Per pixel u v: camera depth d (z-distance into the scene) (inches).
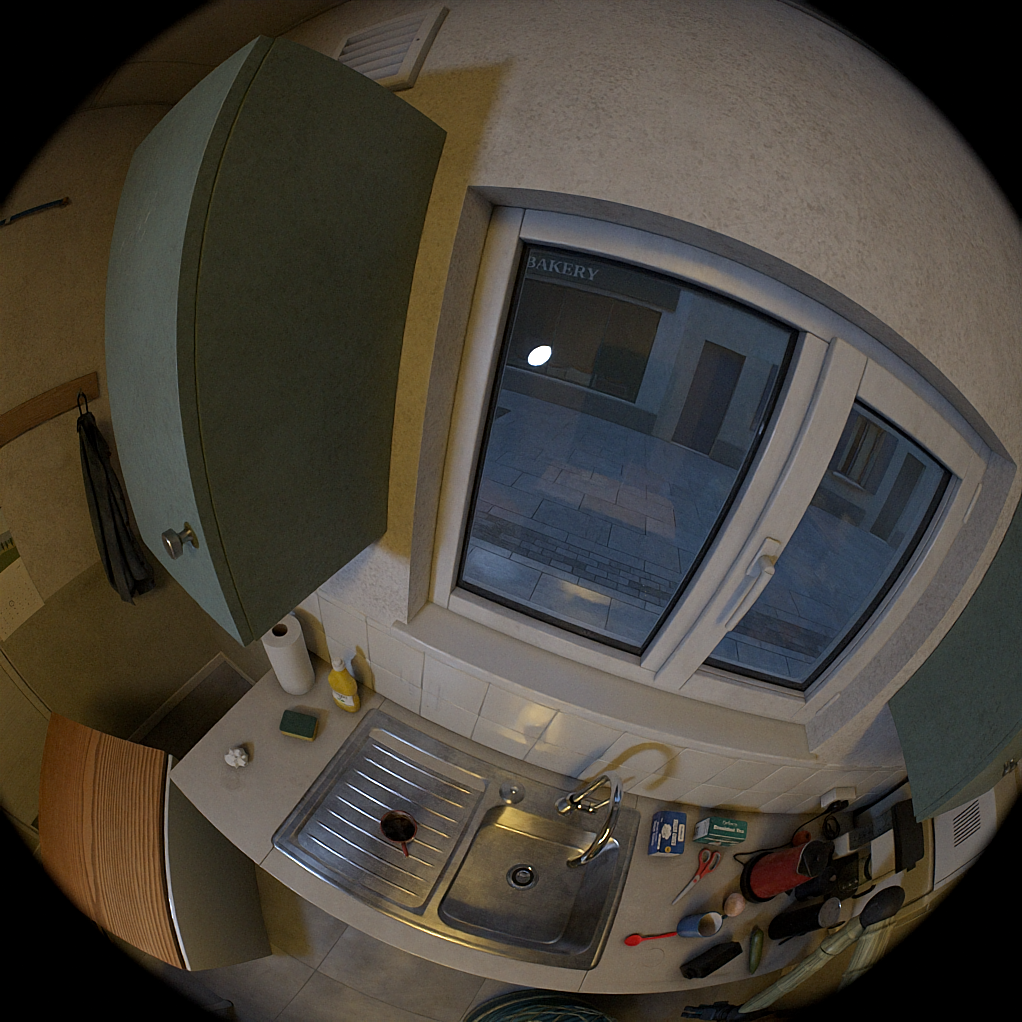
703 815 27.24
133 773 17.65
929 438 11.33
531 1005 13.87
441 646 27.43
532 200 14.58
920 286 7.06
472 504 26.82
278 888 27.63
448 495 25.78
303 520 15.96
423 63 9.63
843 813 22.41
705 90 7.13
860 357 12.14
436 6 6.14
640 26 5.37
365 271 13.30
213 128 3.66
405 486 22.47
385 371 18.01
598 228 15.41
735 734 23.15
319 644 36.33
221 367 9.03
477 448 24.16
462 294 18.27
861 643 18.08
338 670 29.65
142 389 8.97
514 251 17.44
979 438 9.15
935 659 12.16
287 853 17.77
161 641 45.32
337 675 29.98
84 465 24.18
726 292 14.70
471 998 16.90
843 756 19.46
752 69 4.92
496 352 20.99
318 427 14.89
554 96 9.83
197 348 7.85
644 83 8.05
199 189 4.88
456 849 23.04
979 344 5.68
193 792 18.34
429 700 32.72
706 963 8.98
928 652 13.10
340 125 7.33
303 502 15.58
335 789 25.43
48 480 20.28
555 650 28.73
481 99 10.72
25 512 16.55
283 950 16.37
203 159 4.24
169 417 8.59
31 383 13.82
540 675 26.85
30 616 16.76
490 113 11.12
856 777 19.62
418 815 25.50
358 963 19.52
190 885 12.22
